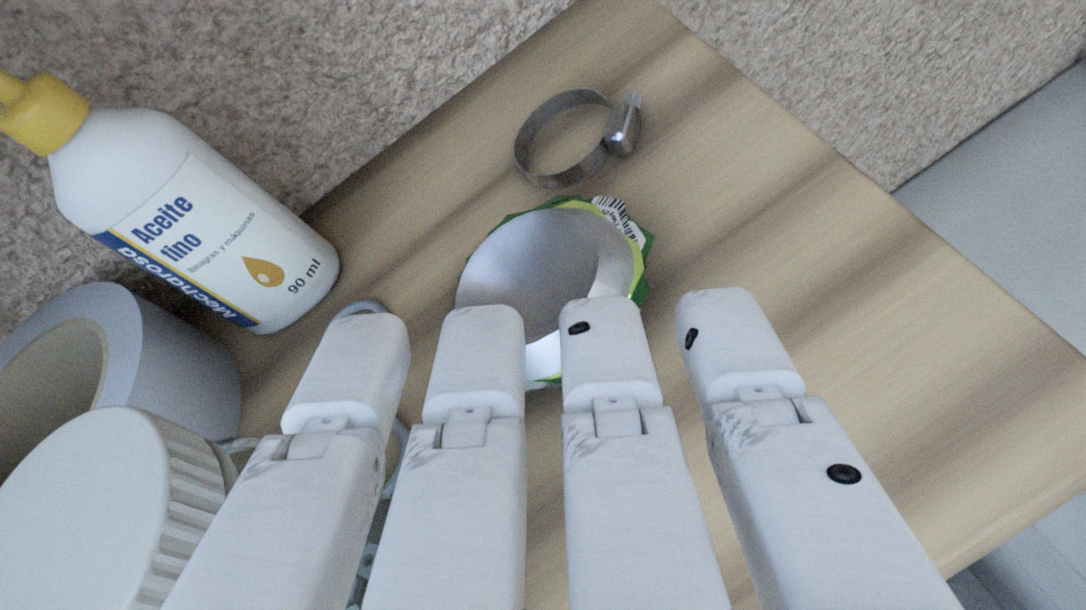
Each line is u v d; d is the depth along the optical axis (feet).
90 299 1.016
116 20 0.906
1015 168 1.664
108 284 1.013
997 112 1.755
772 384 0.348
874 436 0.635
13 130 0.756
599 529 0.254
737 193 0.819
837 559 0.234
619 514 0.261
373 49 1.056
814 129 1.538
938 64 1.559
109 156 0.802
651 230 0.848
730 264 0.780
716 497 0.670
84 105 0.792
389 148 1.150
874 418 0.642
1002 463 0.584
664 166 0.885
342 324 0.417
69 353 1.060
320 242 1.027
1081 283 1.490
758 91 0.875
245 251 0.931
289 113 1.069
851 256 0.724
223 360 1.041
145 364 0.900
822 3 1.327
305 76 1.043
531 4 1.107
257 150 1.087
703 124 0.889
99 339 1.041
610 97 0.983
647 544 0.246
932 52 1.527
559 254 0.804
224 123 1.041
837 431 0.297
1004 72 1.665
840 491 0.263
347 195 1.141
